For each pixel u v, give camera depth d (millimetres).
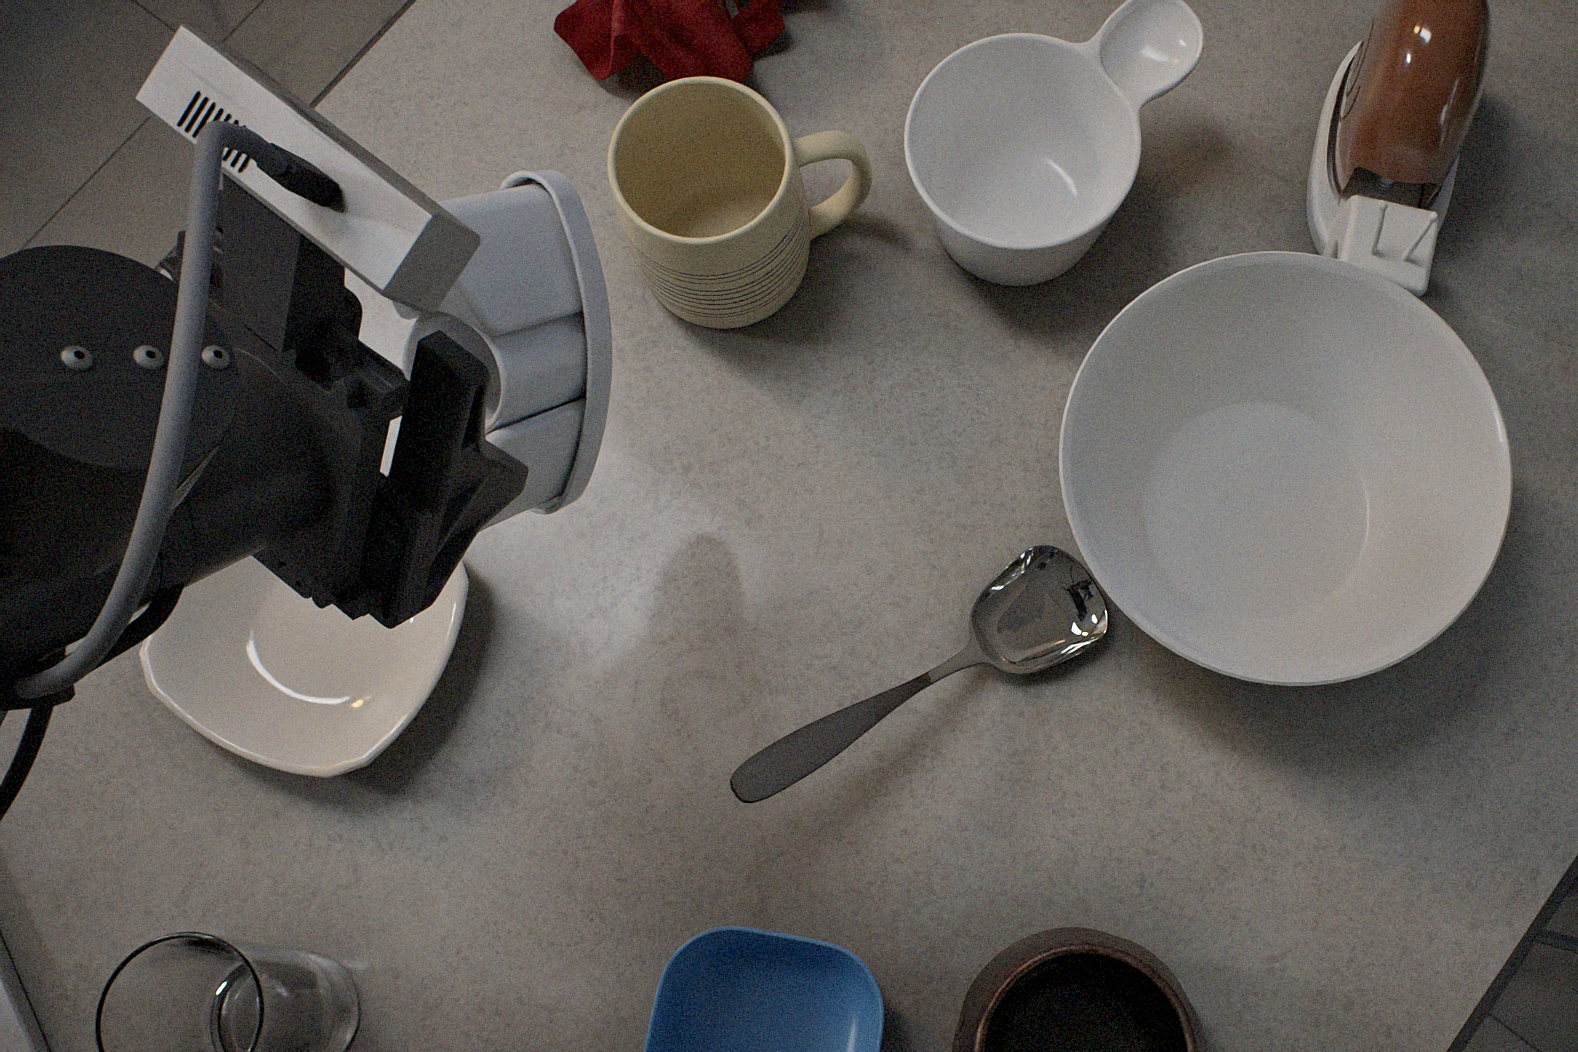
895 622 774
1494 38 848
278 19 1697
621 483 789
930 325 809
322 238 405
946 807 755
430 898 743
